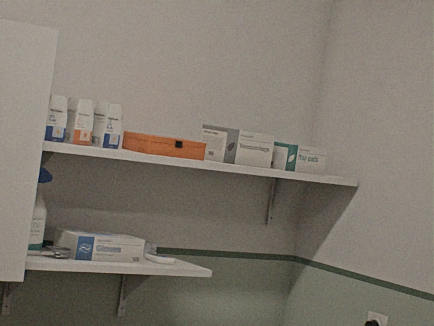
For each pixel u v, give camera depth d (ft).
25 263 9.278
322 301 12.105
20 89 9.058
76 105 10.011
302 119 12.344
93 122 10.275
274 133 12.129
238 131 10.984
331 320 11.977
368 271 11.643
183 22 11.246
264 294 12.318
